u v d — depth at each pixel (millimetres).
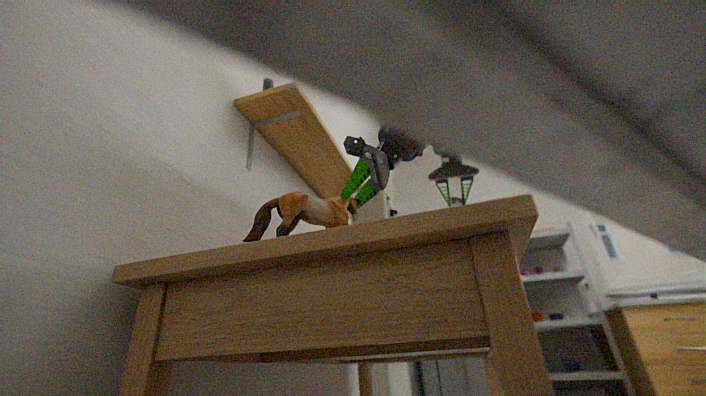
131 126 656
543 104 114
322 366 1257
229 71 1030
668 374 2020
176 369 650
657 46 143
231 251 491
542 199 3239
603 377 2248
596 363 2640
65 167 528
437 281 421
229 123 978
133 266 540
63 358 479
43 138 507
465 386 2509
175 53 815
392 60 94
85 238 536
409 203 3659
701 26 136
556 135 128
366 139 2910
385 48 90
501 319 376
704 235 243
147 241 642
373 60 93
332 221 643
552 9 125
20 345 439
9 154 464
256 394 863
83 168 553
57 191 511
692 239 250
